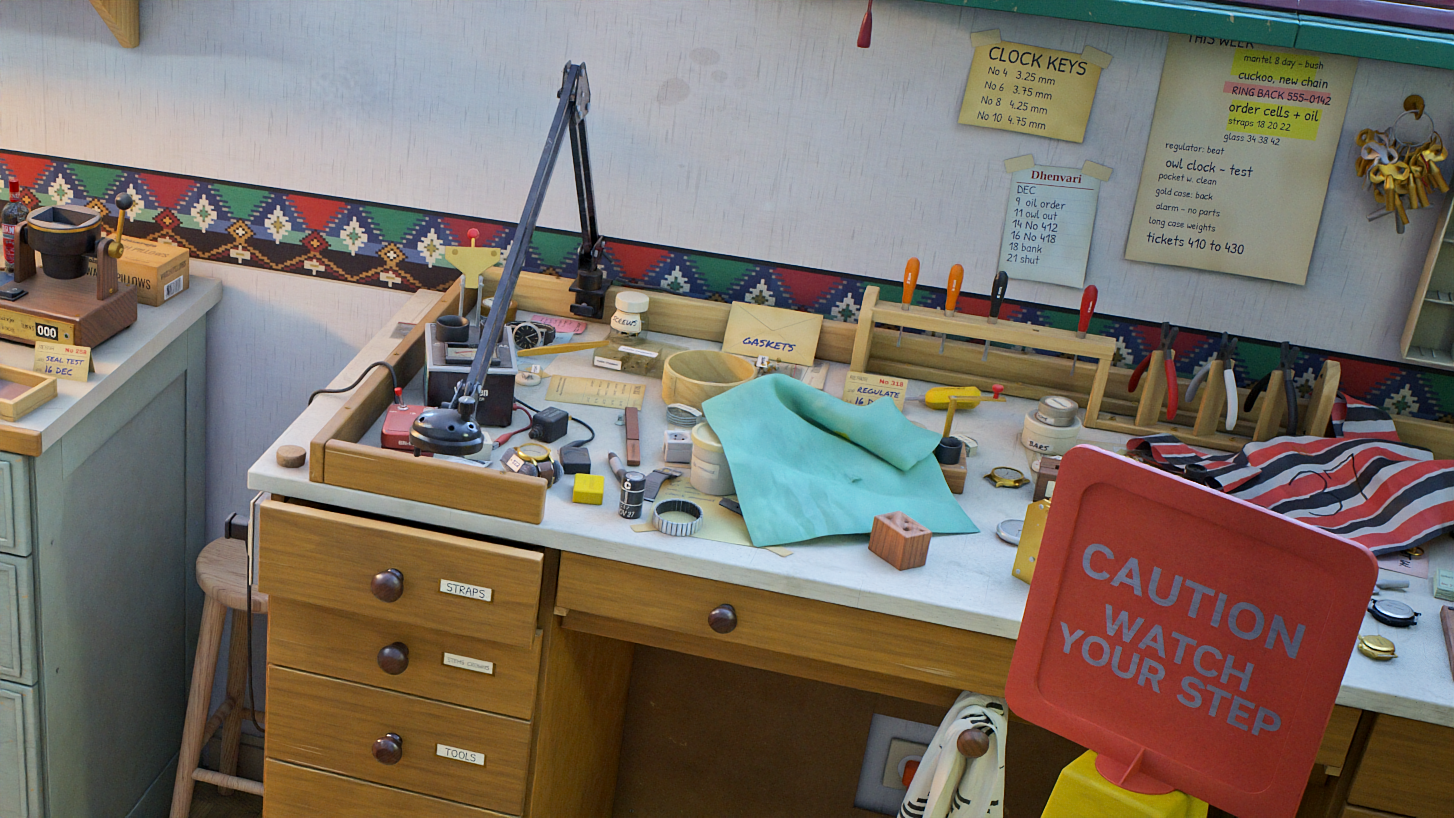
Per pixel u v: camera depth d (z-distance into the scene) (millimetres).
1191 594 1565
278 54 2807
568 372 2649
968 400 2388
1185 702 1601
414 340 2595
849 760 3001
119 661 3006
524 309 2828
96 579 2859
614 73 2650
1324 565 1475
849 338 2678
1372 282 2427
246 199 2934
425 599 2340
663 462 2425
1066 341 2497
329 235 2915
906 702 2921
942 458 2363
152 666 3136
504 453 2372
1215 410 2485
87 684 2911
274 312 3008
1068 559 1635
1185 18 2296
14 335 2765
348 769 2552
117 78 2914
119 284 2816
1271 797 1571
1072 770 1654
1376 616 2136
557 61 2670
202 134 2909
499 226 2813
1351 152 2366
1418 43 2217
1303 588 1496
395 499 2329
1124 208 2495
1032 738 2875
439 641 2409
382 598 2319
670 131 2660
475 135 2761
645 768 3140
